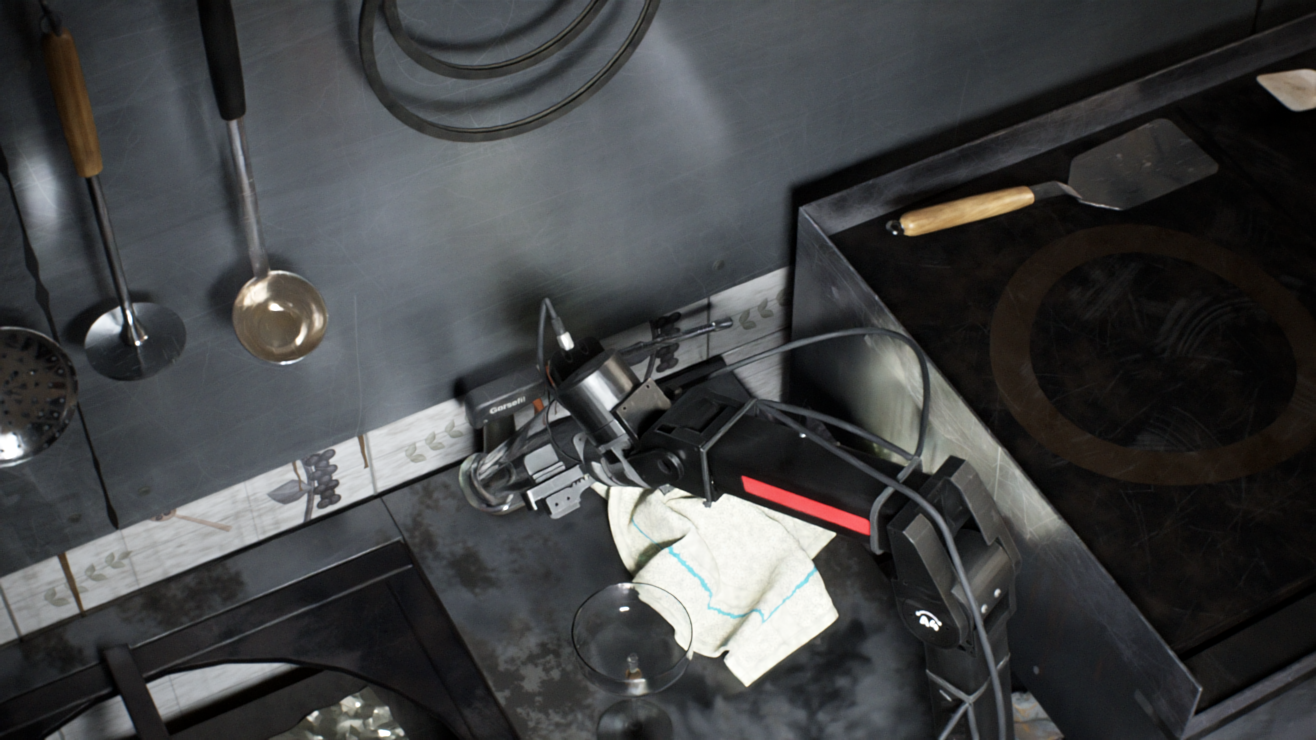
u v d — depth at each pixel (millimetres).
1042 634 1871
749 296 2210
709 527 2026
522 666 1965
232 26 1538
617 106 1917
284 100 1718
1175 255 2041
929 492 1522
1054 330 1974
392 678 1956
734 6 1902
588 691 1946
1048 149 2147
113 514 1950
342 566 2039
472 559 2049
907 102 2117
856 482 1556
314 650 1977
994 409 1909
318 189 1804
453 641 1980
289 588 2021
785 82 2006
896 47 2051
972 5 2064
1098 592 1745
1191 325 1978
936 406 1902
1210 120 2176
